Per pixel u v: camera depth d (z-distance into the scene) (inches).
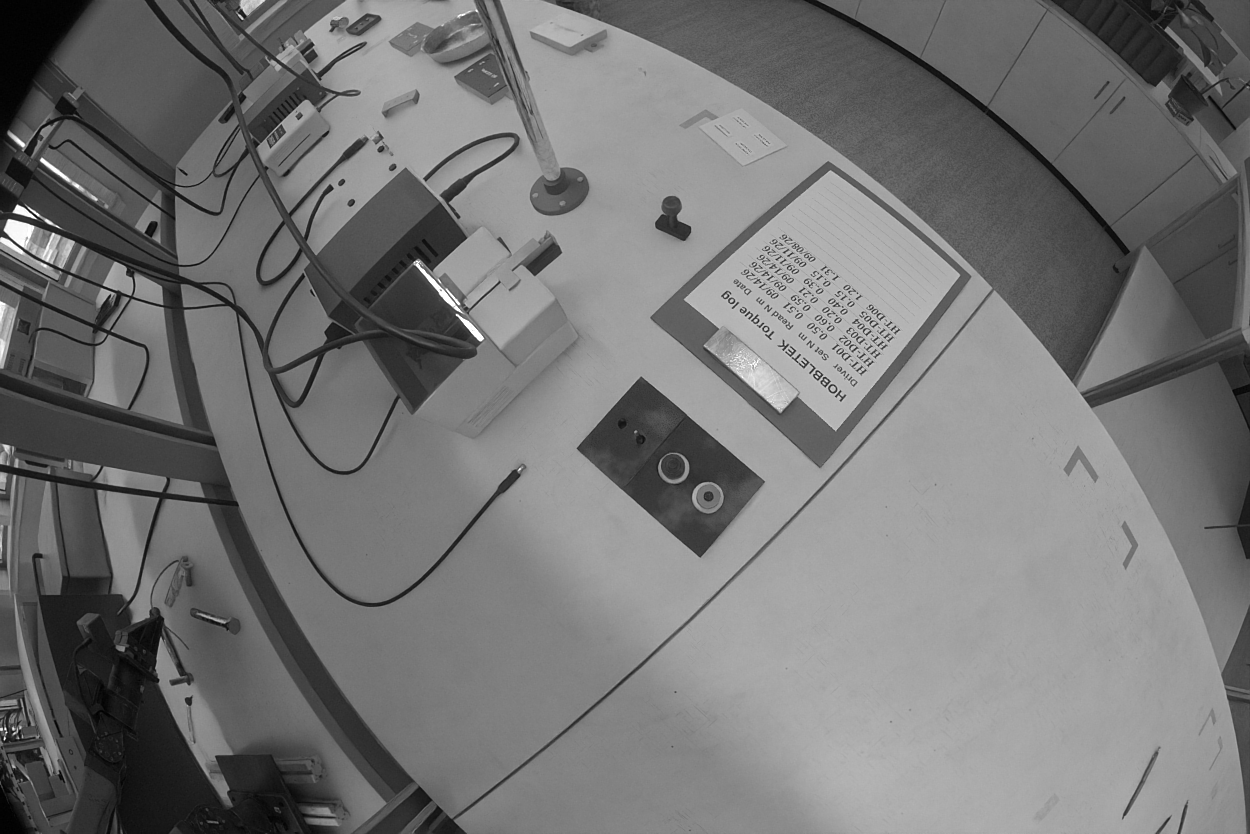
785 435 17.38
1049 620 16.34
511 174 19.34
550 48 20.92
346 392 17.91
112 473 17.53
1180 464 40.48
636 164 19.28
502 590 16.77
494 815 15.38
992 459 17.33
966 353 17.96
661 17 61.32
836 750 15.83
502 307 14.46
